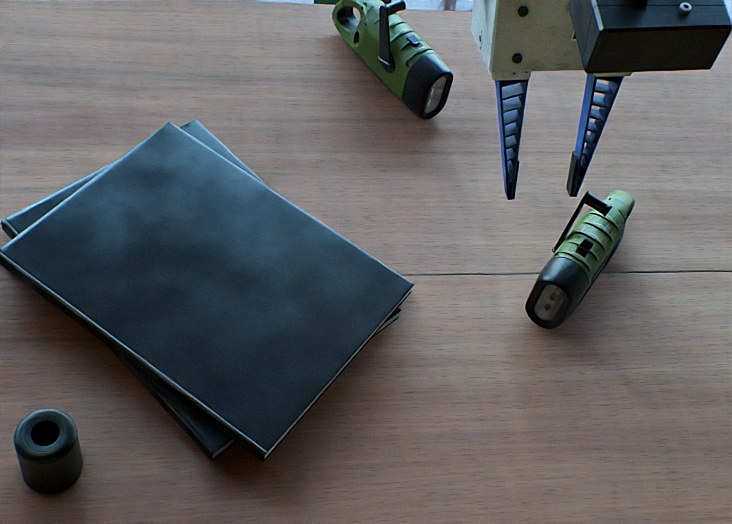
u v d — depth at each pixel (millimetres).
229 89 805
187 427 596
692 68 481
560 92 877
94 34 817
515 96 631
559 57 589
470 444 643
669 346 722
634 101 888
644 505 638
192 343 621
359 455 624
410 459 629
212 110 787
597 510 630
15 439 544
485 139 823
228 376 611
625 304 740
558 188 803
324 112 809
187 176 705
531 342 702
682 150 858
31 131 741
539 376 686
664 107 890
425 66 783
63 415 557
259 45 845
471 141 818
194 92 796
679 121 882
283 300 653
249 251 673
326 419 636
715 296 760
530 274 741
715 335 736
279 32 860
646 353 715
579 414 672
